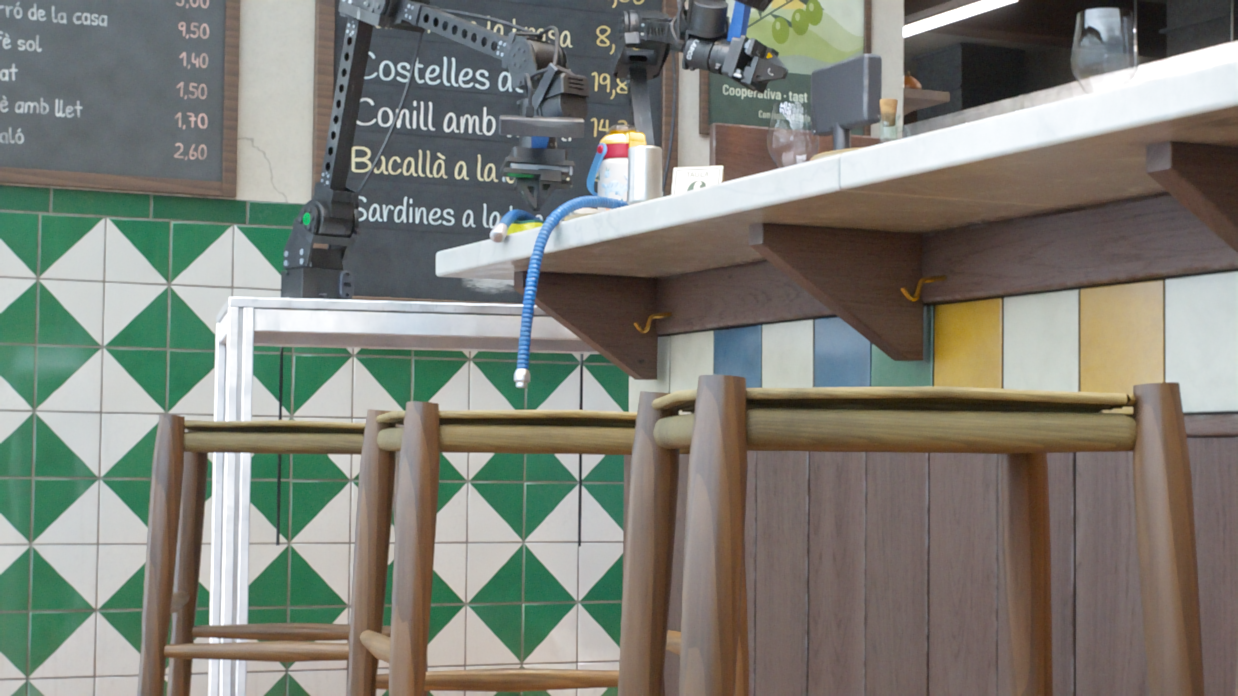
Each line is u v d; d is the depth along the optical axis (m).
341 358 4.631
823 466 2.968
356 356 4.648
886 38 5.250
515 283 3.355
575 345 4.044
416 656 2.077
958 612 2.664
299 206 4.607
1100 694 2.409
